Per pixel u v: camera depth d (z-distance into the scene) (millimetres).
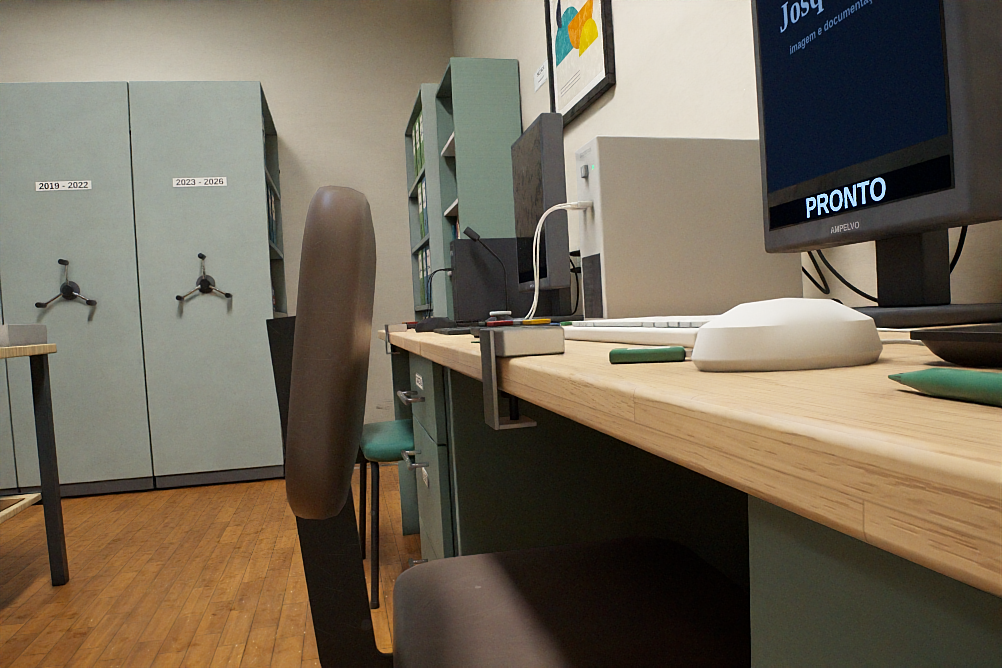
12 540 2483
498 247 2334
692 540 1183
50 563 2004
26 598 1913
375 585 1780
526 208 2054
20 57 3829
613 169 1022
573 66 2262
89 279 3108
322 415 496
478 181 2909
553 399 414
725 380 293
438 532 1207
